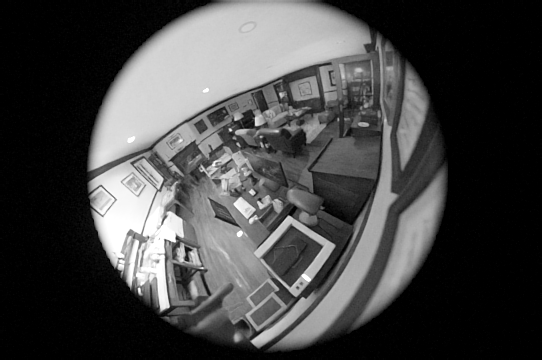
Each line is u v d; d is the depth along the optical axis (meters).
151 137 2.365
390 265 0.076
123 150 1.257
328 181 0.823
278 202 0.902
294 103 5.681
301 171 2.310
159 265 0.678
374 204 0.419
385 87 0.483
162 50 0.329
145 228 1.164
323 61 2.838
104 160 0.766
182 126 4.114
